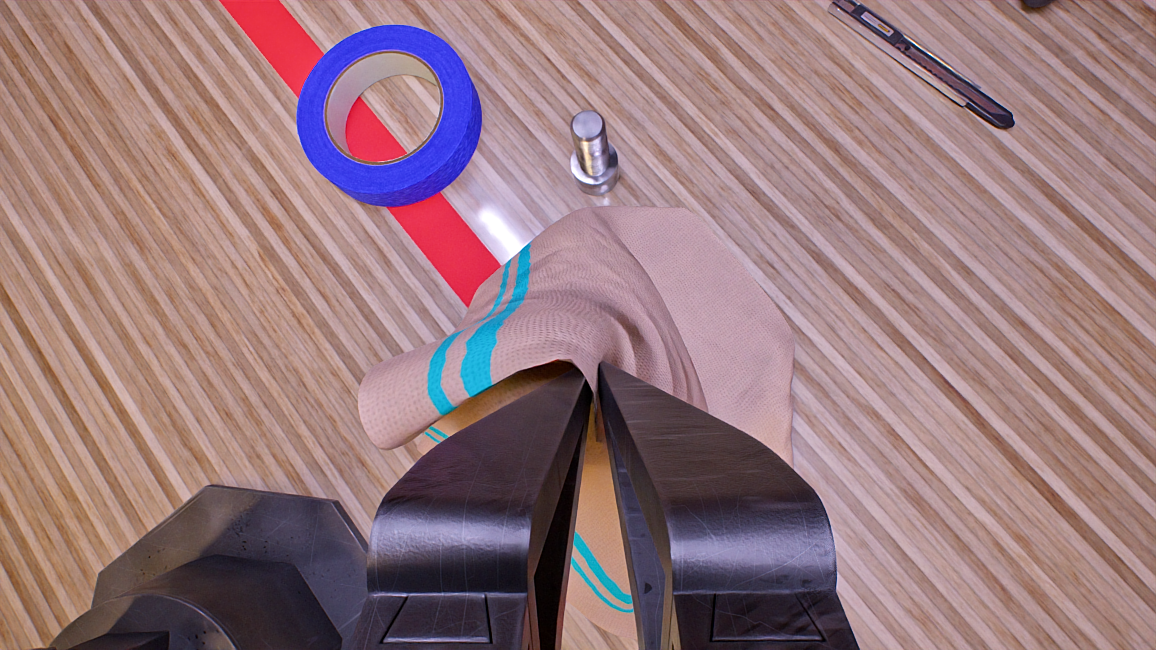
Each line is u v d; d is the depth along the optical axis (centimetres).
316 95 39.1
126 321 40.5
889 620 32.6
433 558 6.9
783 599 6.8
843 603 33.0
